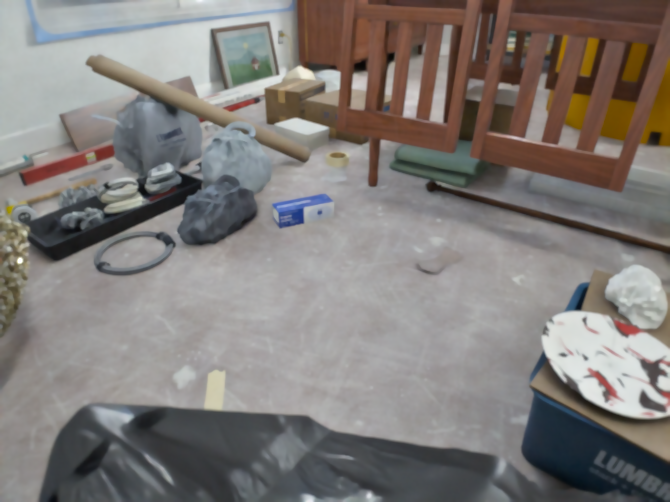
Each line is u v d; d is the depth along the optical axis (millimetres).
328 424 852
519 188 1772
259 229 1485
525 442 770
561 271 1285
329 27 3292
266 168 1743
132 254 1353
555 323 774
